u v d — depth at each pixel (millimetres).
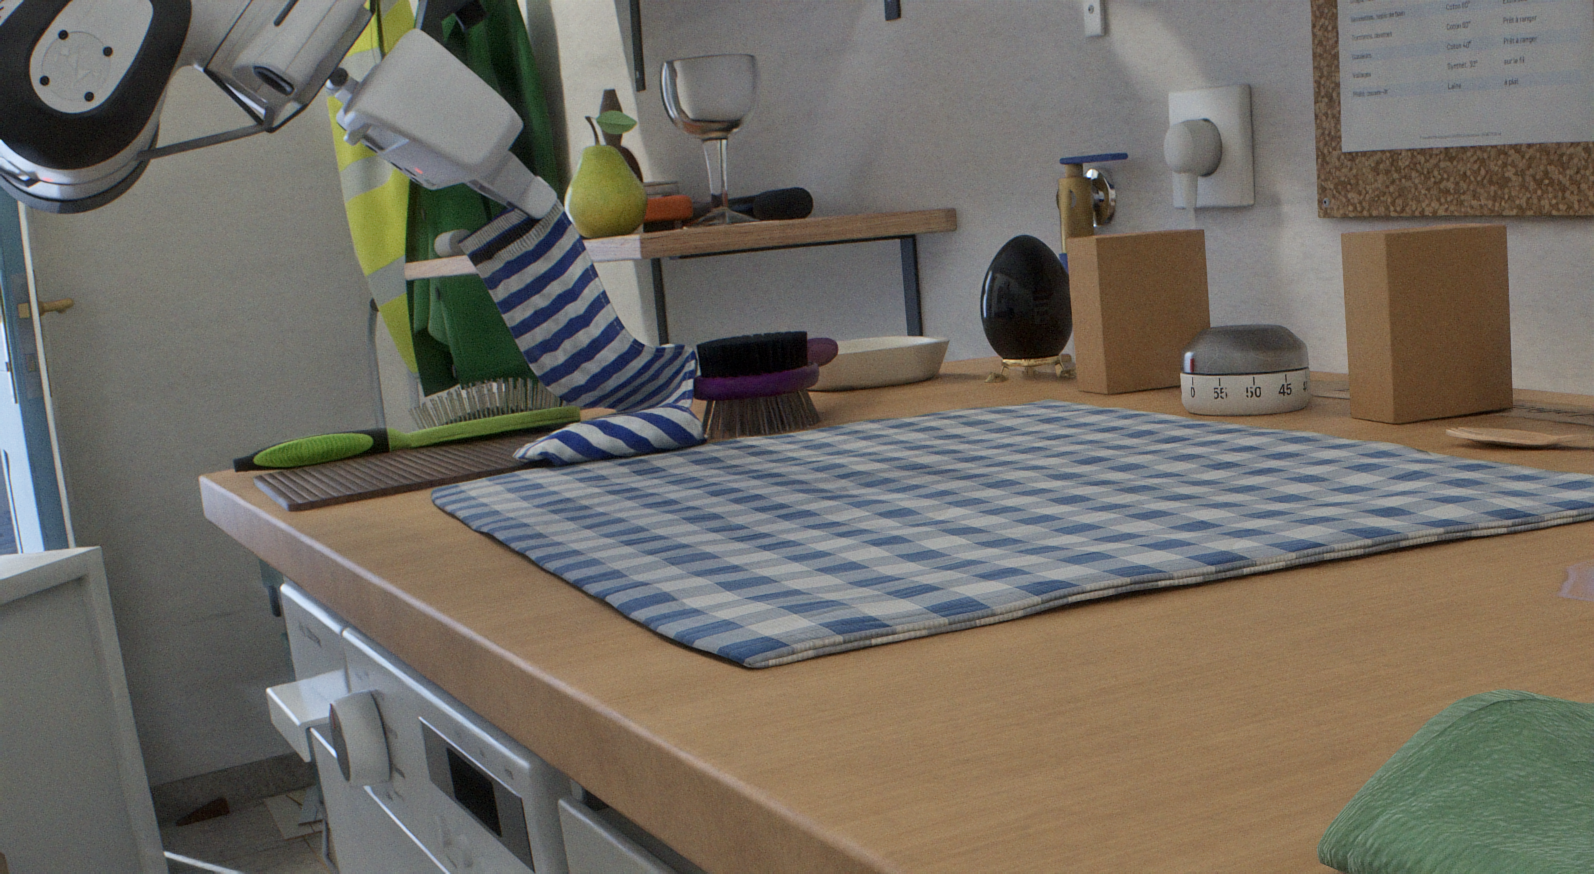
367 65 2435
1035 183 1394
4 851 1691
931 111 1488
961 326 1534
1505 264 914
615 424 898
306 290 3283
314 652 1029
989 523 657
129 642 3236
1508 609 511
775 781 385
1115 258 1072
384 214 2504
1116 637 495
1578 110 955
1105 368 1090
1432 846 294
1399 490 686
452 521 775
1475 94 1009
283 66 758
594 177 1487
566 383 980
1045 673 462
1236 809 356
